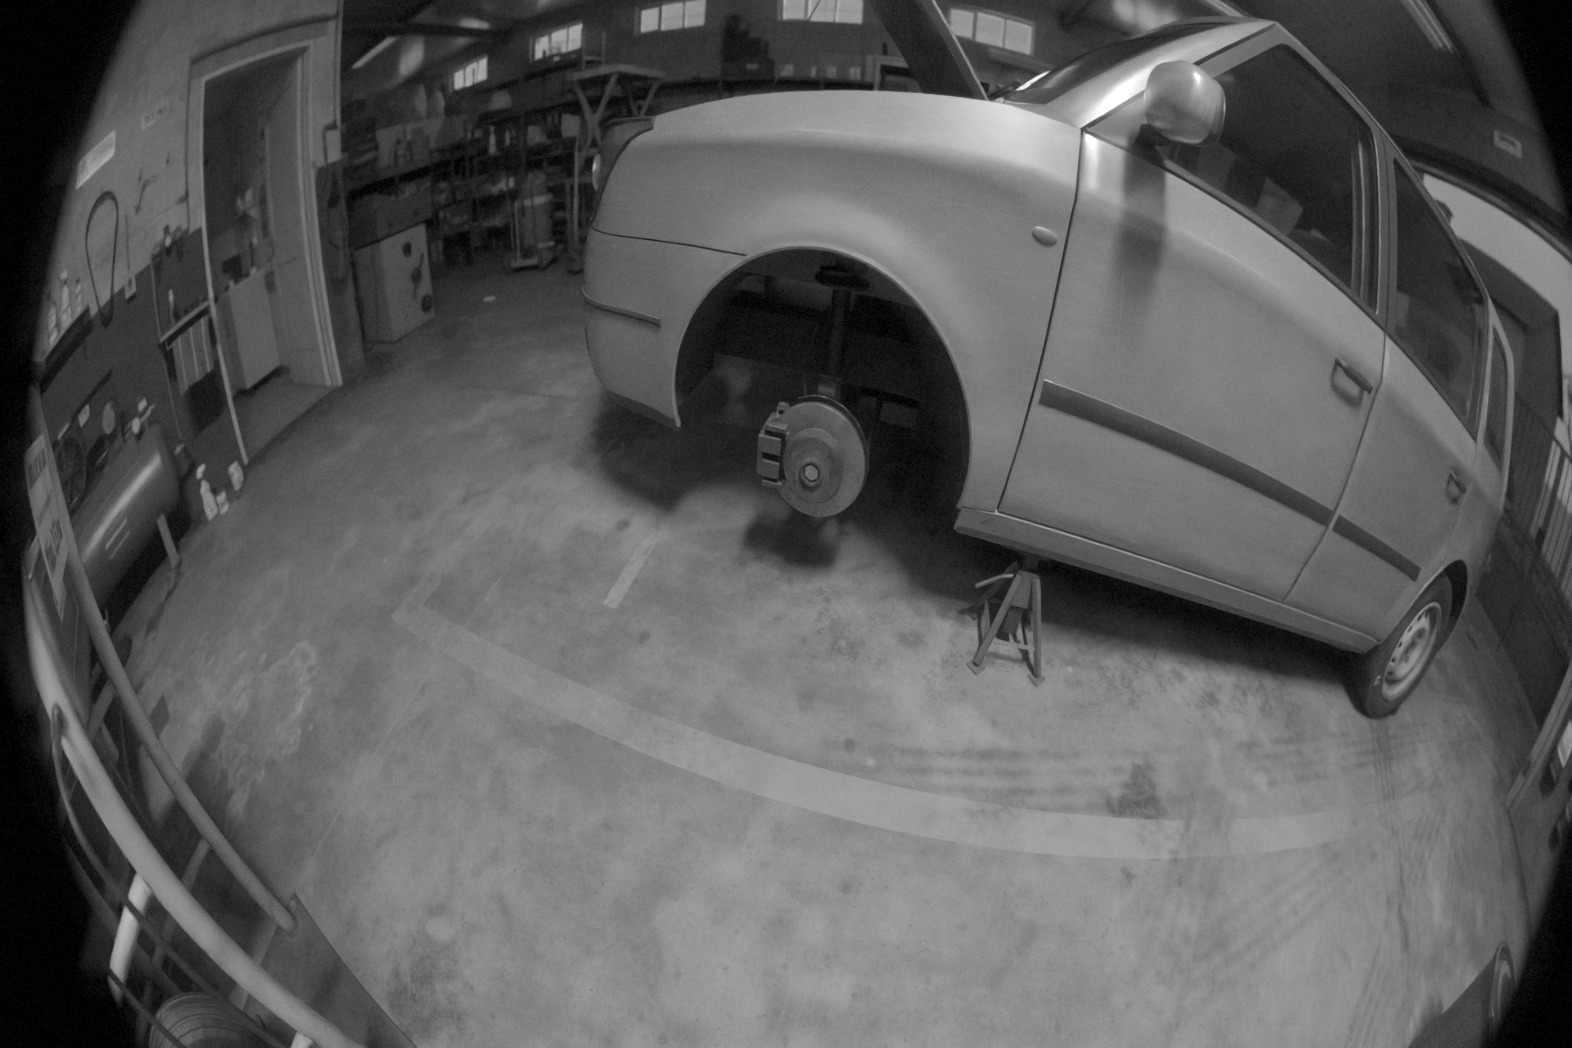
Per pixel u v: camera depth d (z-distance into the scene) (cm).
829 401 114.4
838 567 152.6
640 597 136.5
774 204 87.3
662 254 97.7
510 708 104.5
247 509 138.8
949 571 154.8
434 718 97.4
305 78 139.9
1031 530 108.5
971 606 143.2
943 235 82.6
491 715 102.0
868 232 84.9
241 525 130.0
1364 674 99.5
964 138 74.4
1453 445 53.2
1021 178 73.8
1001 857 90.0
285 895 51.1
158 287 69.2
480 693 105.6
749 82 508.8
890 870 88.5
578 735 103.0
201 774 53.4
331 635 105.7
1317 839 77.1
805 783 101.5
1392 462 66.5
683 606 135.8
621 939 73.5
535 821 86.3
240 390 257.1
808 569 150.9
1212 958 65.7
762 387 243.4
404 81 537.9
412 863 71.3
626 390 121.8
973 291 85.3
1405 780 77.1
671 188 90.9
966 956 75.7
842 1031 66.3
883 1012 68.8
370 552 134.4
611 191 96.4
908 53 175.0
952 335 88.3
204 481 120.8
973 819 96.5
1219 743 106.2
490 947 65.6
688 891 82.3
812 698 117.8
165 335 74.2
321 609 111.4
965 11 430.3
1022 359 88.3
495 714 102.4
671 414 116.8
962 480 117.5
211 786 53.8
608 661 119.3
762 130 81.3
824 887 85.5
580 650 120.5
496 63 526.9
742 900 82.4
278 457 174.2
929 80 166.3
